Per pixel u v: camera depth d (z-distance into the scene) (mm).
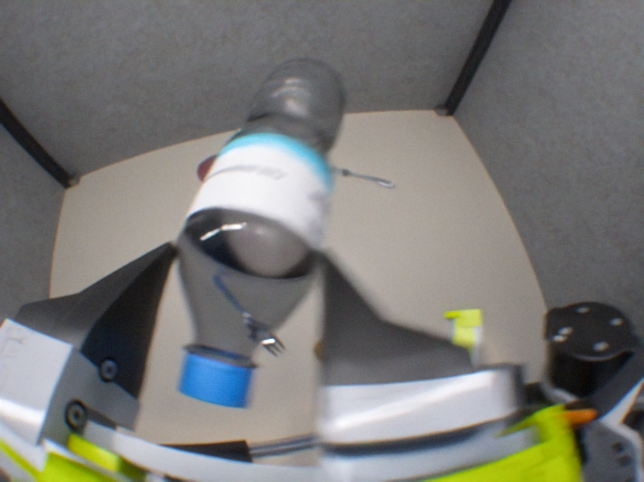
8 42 164
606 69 229
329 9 407
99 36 293
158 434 378
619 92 224
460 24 456
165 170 602
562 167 415
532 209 530
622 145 257
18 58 210
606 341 90
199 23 366
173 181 590
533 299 528
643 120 195
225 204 87
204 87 509
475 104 626
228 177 94
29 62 237
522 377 113
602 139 298
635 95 193
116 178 588
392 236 567
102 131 496
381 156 651
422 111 738
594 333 101
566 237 440
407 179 628
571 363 100
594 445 72
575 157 374
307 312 497
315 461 389
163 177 594
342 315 67
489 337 491
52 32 223
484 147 647
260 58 484
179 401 411
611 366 80
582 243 398
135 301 73
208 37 401
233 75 505
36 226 433
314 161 112
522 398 109
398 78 610
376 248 554
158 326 462
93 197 563
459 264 552
